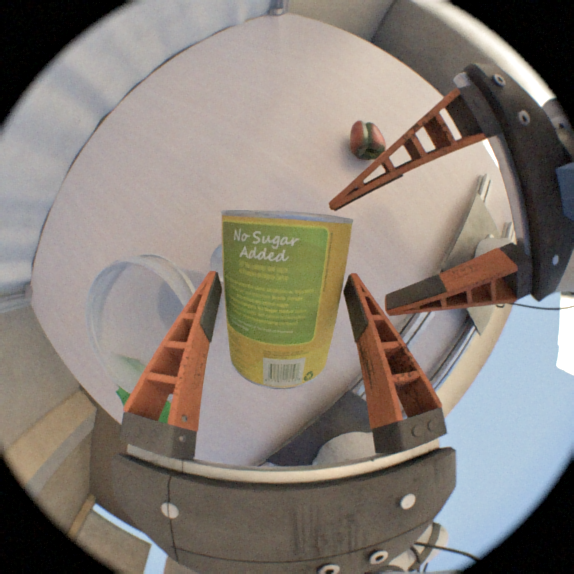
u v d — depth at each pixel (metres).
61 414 0.760
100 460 1.325
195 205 0.353
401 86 0.332
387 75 0.324
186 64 0.279
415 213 0.386
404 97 0.339
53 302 0.340
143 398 0.058
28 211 0.205
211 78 0.302
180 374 0.064
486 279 0.066
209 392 0.405
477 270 0.074
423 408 0.063
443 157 0.371
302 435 0.385
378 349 0.076
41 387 0.558
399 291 0.107
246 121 0.334
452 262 0.359
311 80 0.323
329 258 0.091
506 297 0.065
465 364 1.419
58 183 0.276
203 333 0.087
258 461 0.442
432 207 0.387
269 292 0.092
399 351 0.078
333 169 0.362
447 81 0.775
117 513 1.723
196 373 0.075
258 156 0.349
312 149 0.354
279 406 0.420
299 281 0.090
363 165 0.365
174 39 0.191
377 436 0.064
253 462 0.444
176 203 0.349
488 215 0.354
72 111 0.150
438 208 0.388
